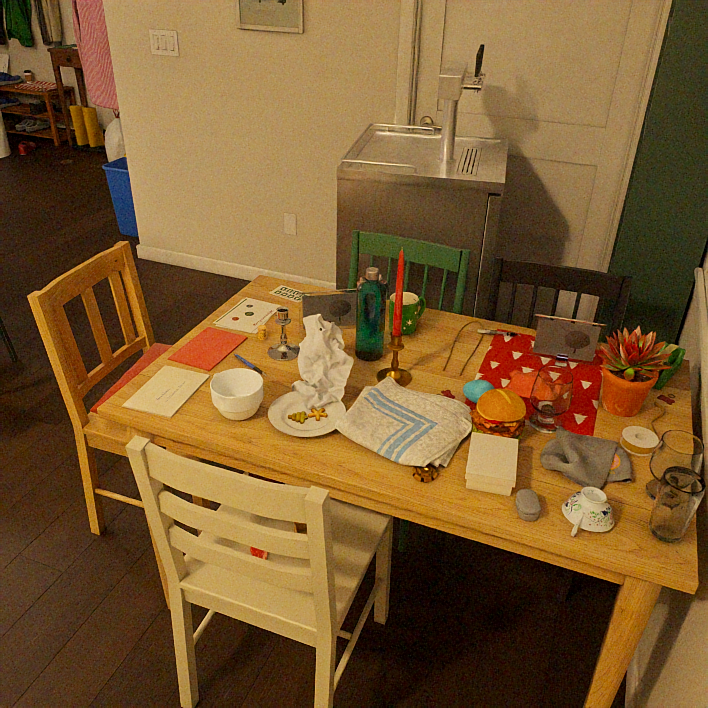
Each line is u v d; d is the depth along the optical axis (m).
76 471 2.508
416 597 2.061
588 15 2.707
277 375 1.726
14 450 2.602
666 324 2.364
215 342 1.848
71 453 2.593
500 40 2.871
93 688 1.797
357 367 1.764
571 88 2.857
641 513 1.337
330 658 1.461
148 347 2.264
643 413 1.617
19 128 6.263
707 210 2.140
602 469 1.425
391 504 1.382
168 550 1.467
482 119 3.046
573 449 1.441
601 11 2.684
